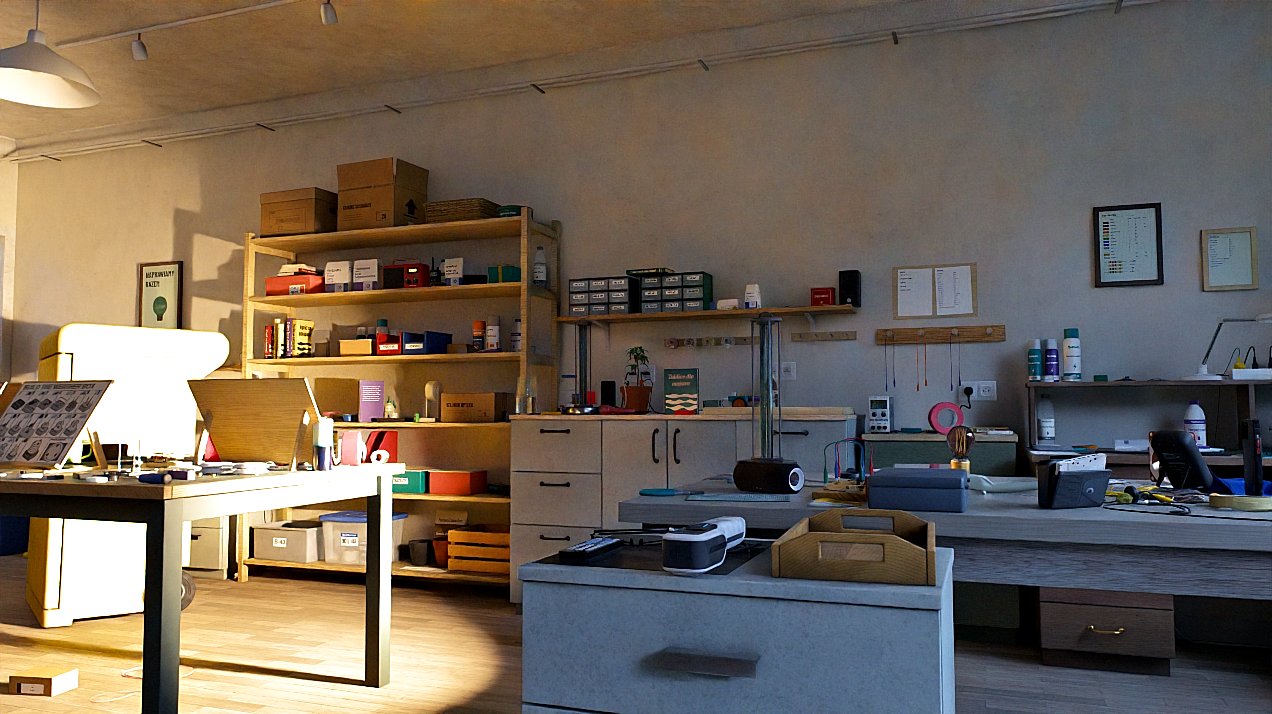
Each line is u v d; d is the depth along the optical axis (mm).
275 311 5237
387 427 5110
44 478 2528
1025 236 3986
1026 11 3910
